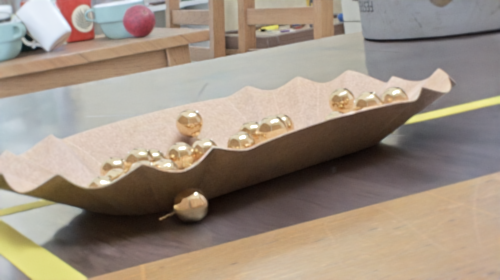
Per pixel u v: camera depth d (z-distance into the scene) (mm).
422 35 878
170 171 393
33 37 2655
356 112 444
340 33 5149
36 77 2554
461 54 759
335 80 563
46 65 2510
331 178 444
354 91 550
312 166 472
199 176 413
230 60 930
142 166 394
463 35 868
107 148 494
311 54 888
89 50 2549
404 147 483
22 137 671
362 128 463
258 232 379
